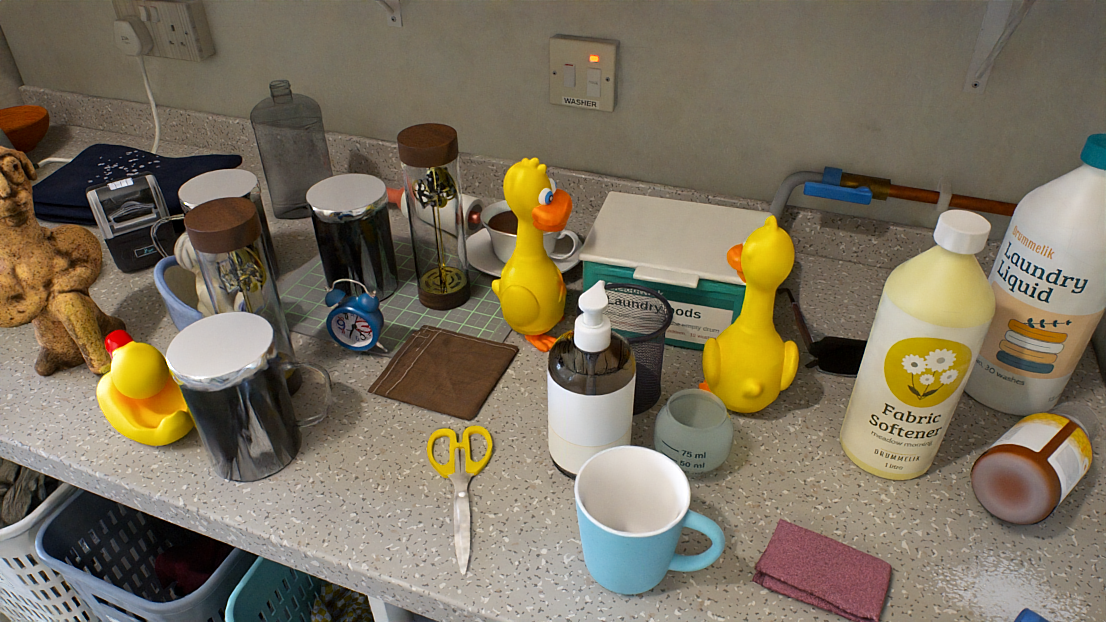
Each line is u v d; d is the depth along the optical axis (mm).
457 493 673
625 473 604
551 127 1031
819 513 657
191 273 823
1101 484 676
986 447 714
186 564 1284
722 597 594
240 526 653
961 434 728
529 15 953
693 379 796
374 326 795
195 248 667
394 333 857
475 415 758
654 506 610
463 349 827
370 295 786
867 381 654
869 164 907
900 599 589
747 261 653
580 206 1065
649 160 1007
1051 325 678
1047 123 811
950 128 851
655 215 861
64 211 1045
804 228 964
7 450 747
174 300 751
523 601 593
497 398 777
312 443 729
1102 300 662
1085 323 674
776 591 588
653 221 850
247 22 1110
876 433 662
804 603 588
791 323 870
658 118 970
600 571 577
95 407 771
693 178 999
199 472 701
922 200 867
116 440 734
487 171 1087
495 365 805
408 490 683
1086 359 813
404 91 1082
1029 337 694
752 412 739
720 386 724
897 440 654
